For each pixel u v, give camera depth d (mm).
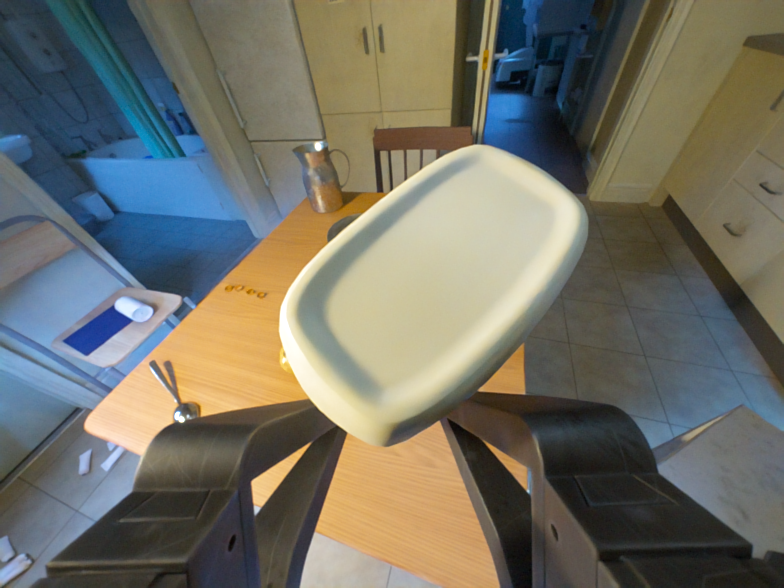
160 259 2222
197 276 2009
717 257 1462
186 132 2808
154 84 2537
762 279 1161
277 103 1688
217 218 2574
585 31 2916
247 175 1997
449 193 59
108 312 1136
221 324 620
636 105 1685
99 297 1294
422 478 378
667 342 1266
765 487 439
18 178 1011
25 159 2189
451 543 330
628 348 1266
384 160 1795
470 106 1931
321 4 1337
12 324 1056
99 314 1133
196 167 2204
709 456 474
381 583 833
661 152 1818
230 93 1730
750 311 1251
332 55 1472
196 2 1440
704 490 445
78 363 1256
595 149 2336
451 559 320
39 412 1233
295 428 69
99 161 2470
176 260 2187
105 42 1778
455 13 1225
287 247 806
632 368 1200
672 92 1611
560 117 3519
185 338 603
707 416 1044
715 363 1177
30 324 1100
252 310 641
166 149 2265
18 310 1065
